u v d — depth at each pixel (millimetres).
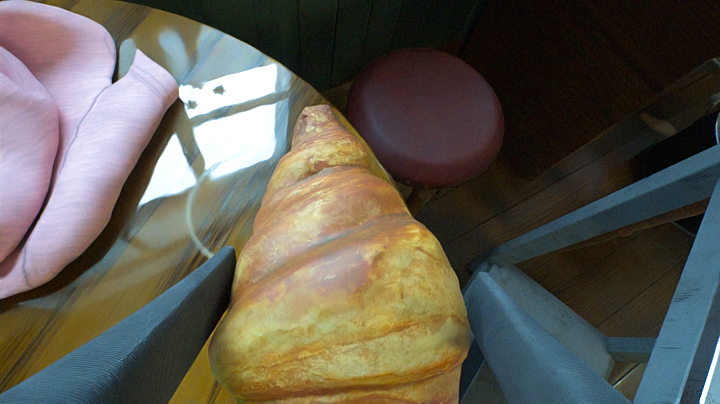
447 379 80
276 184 99
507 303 78
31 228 221
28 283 204
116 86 257
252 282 81
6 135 215
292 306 70
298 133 107
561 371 57
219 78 287
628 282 1071
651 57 713
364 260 73
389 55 694
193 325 70
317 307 69
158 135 263
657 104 1290
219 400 206
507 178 1155
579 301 1030
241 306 75
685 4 634
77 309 214
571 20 820
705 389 241
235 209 249
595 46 798
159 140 261
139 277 225
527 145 1093
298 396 70
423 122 637
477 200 1112
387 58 688
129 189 245
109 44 278
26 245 206
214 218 245
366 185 91
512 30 969
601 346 839
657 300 1060
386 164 628
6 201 201
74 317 213
